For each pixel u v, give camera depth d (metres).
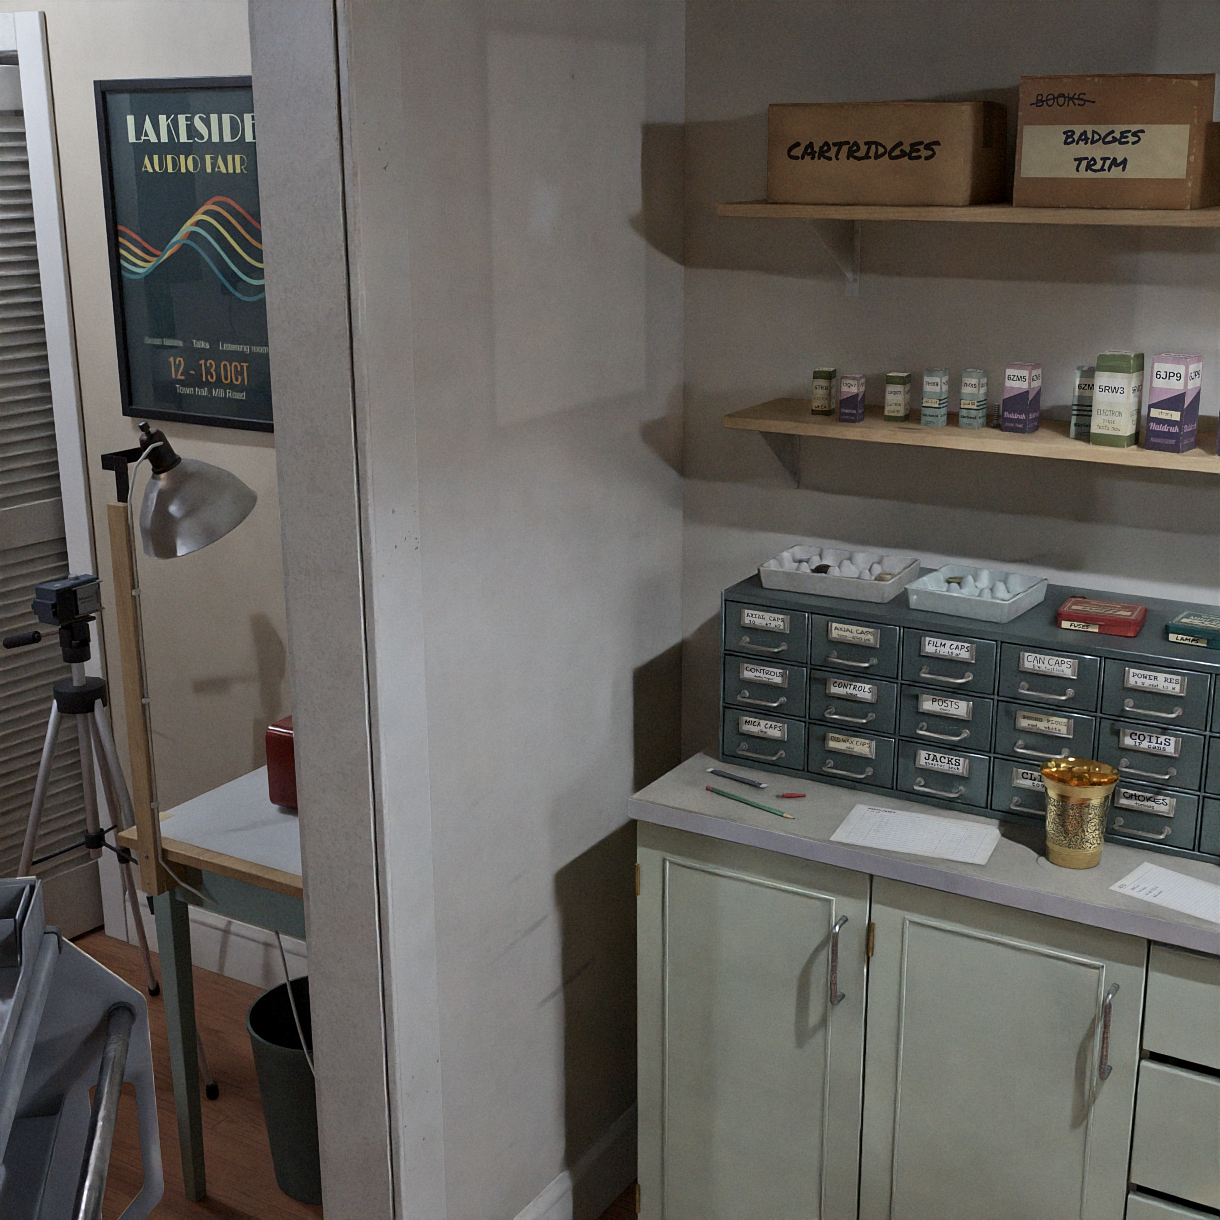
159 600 3.610
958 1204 2.339
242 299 3.265
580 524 2.579
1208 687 2.157
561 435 2.497
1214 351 2.345
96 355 3.530
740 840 2.360
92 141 3.387
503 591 2.419
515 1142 2.666
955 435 2.358
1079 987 2.162
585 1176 2.859
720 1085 2.510
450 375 2.237
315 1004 2.373
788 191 2.383
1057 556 2.536
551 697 2.575
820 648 2.441
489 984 2.533
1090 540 2.503
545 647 2.540
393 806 2.227
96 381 3.549
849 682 2.428
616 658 2.735
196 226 3.283
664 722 2.914
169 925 2.811
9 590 3.655
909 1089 2.336
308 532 2.154
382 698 2.175
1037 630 2.296
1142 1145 2.169
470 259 2.240
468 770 2.404
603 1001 2.860
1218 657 2.172
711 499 2.829
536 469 2.450
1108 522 2.482
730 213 2.422
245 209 3.206
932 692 2.363
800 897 2.354
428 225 2.152
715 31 2.623
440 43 2.122
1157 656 2.181
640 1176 2.638
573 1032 2.783
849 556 2.599
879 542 2.685
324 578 2.159
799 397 2.698
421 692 2.246
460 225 2.210
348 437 2.080
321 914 2.313
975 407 2.397
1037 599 2.413
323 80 1.968
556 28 2.340
